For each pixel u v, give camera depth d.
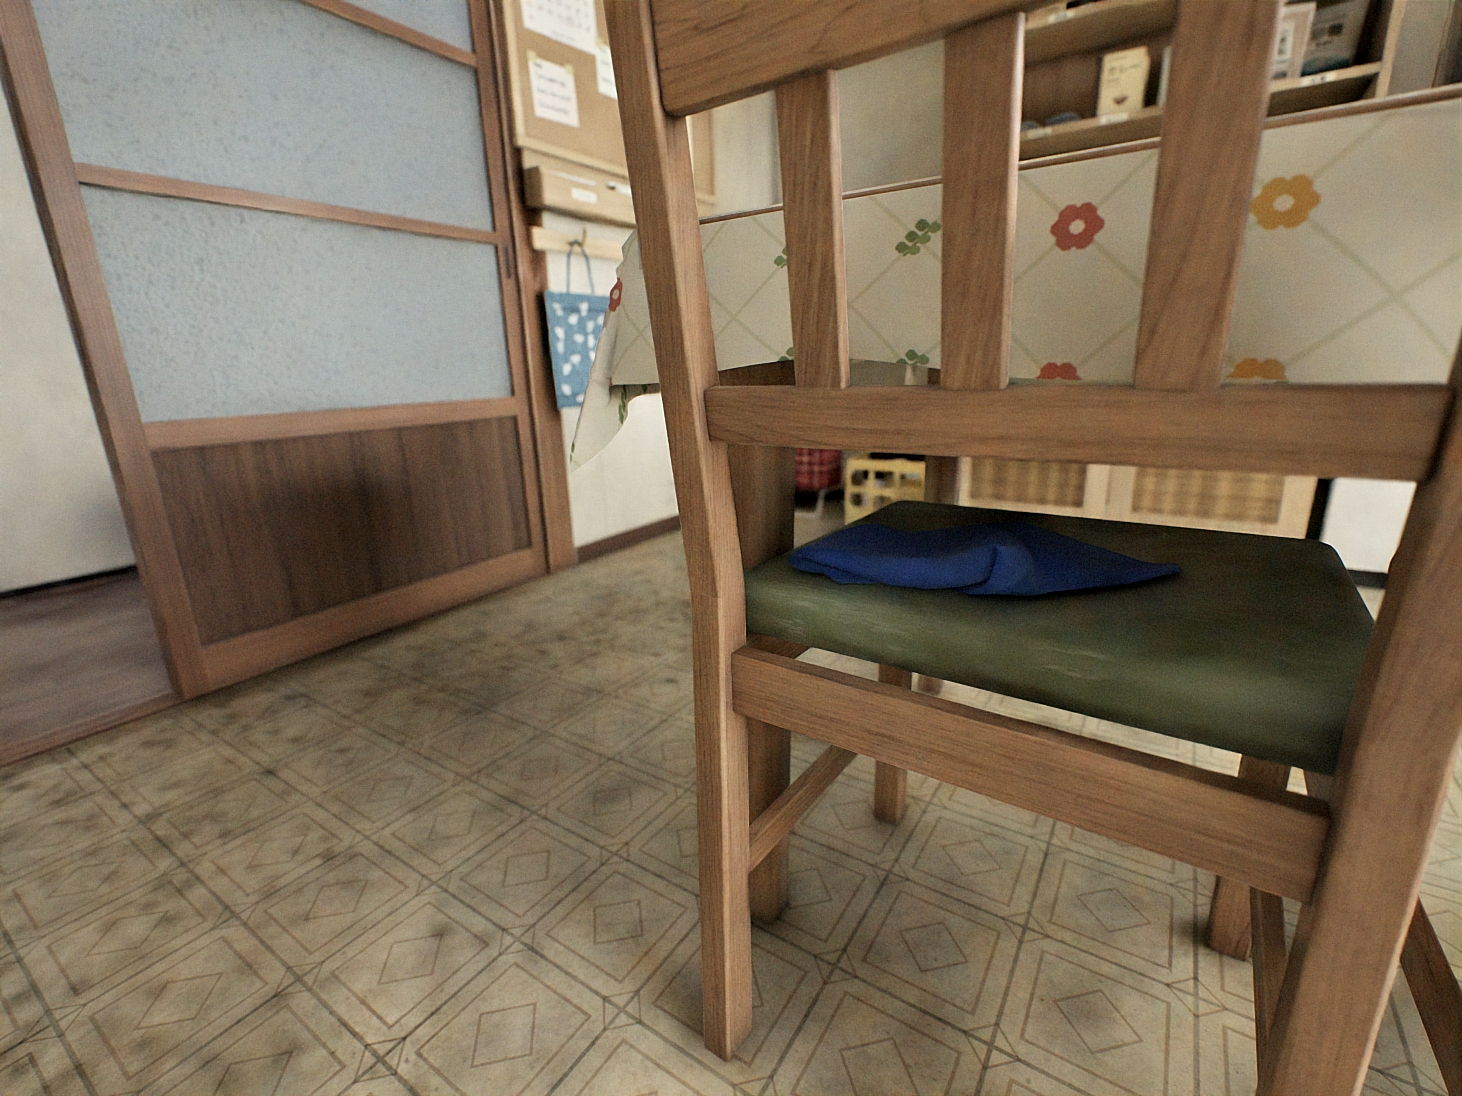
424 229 1.537
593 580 1.904
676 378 0.423
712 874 0.541
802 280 0.359
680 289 0.398
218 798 0.969
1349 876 0.294
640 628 1.548
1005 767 0.389
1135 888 0.758
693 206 0.395
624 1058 0.589
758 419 0.408
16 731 1.173
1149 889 0.756
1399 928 0.288
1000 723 0.389
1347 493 1.613
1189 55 0.241
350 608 1.506
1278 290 0.316
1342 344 0.303
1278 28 0.228
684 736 1.094
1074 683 0.380
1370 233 0.302
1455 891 0.741
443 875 0.809
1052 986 0.644
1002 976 0.656
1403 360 0.297
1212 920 0.671
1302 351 0.309
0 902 0.787
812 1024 0.614
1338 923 0.300
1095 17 1.830
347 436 1.463
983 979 0.653
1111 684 0.369
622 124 0.378
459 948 0.706
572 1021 0.624
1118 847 0.822
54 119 1.029
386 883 0.799
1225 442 0.277
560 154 1.781
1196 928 0.704
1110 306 0.362
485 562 1.793
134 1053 0.606
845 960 0.678
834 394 0.373
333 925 0.740
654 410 2.261
